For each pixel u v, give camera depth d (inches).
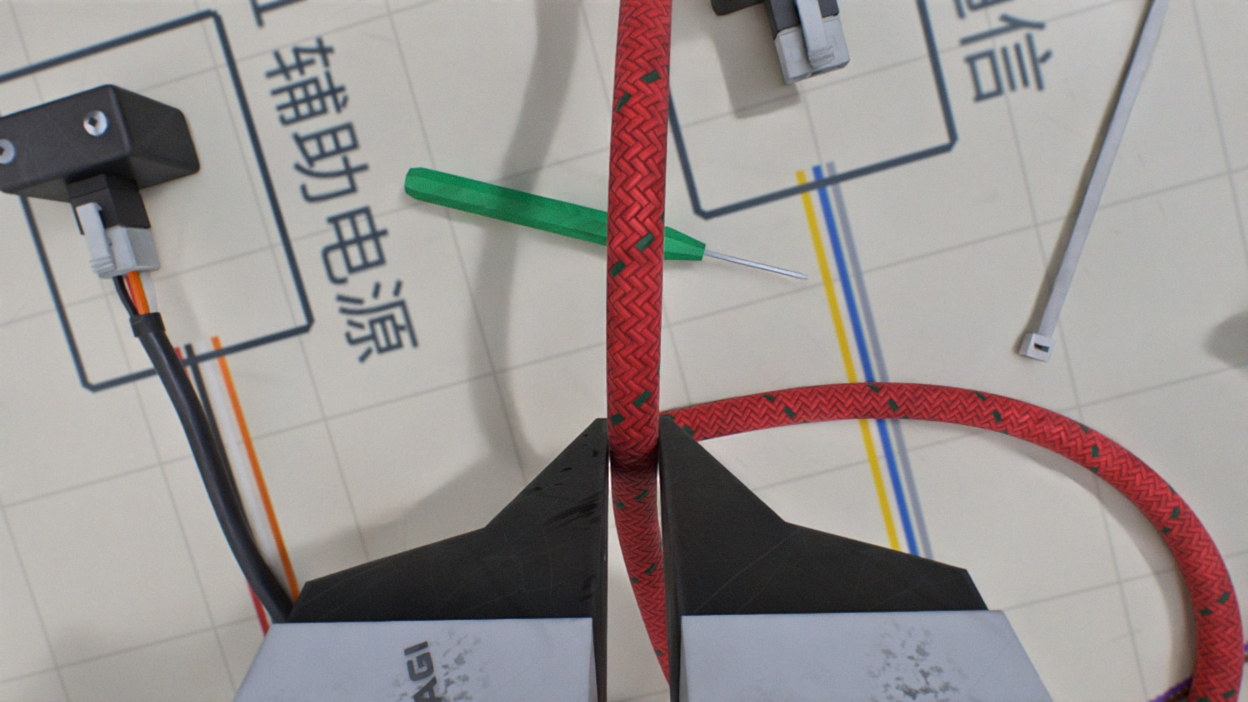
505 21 7.11
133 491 7.69
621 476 5.24
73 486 7.71
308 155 7.31
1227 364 7.08
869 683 2.82
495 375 7.41
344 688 2.84
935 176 7.06
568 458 4.75
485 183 6.98
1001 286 7.12
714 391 7.33
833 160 7.09
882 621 3.07
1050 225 7.05
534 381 7.40
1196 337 7.07
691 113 7.11
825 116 7.05
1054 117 6.96
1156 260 7.03
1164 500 6.83
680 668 3.27
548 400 7.41
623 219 4.36
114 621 7.82
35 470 7.72
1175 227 7.00
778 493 7.39
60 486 7.72
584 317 7.32
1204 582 6.93
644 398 4.69
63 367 7.61
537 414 7.43
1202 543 6.85
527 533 3.83
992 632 3.01
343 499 7.59
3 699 7.96
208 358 7.53
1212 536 7.23
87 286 7.52
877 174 7.08
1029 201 7.04
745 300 7.24
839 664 2.89
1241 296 7.02
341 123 7.27
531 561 3.56
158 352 6.87
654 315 4.53
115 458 7.67
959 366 7.20
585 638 3.02
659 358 4.72
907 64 6.98
